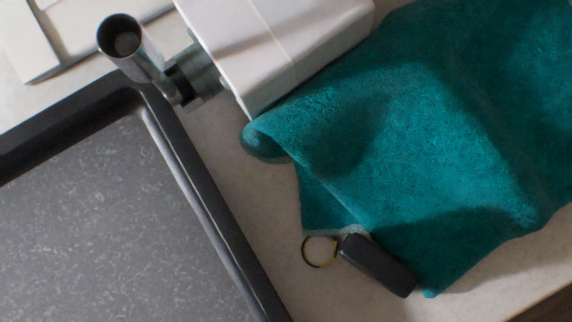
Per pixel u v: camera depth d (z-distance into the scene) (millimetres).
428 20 523
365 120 520
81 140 546
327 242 547
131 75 398
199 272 542
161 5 541
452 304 545
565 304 1442
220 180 549
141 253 542
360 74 505
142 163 545
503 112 533
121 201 544
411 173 533
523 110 535
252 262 516
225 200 548
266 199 548
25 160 542
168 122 520
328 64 515
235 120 551
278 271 546
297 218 548
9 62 552
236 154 550
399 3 555
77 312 540
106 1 540
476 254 535
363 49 511
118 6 540
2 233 543
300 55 455
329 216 542
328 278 546
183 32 553
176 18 554
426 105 519
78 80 552
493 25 534
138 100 543
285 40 454
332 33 456
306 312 545
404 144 529
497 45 534
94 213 543
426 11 528
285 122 504
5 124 550
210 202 518
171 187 544
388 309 545
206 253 542
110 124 546
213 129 550
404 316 545
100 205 544
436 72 516
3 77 552
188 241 543
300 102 505
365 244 491
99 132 546
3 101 551
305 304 545
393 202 534
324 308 545
